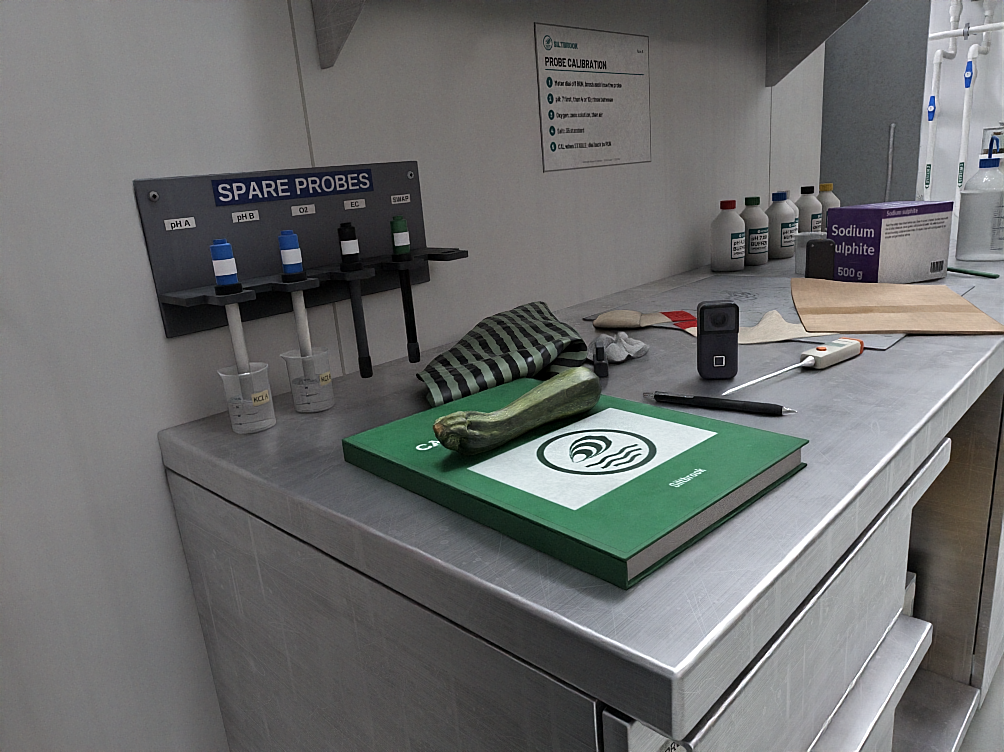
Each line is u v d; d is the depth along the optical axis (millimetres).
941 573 1268
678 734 339
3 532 649
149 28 679
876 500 520
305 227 818
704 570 409
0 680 663
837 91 1900
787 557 416
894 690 647
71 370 671
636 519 431
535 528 441
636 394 721
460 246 1001
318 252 834
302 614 598
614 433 568
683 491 461
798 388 699
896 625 731
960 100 3933
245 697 752
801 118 1746
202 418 761
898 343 821
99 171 665
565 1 1087
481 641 429
